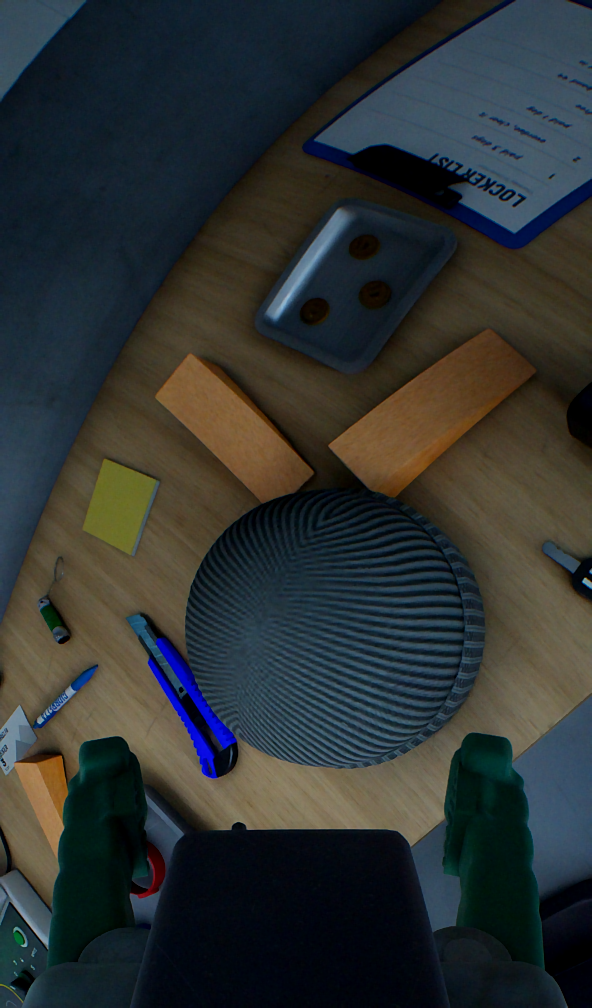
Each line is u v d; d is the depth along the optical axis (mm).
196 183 220
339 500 267
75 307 293
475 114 124
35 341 303
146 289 311
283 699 299
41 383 346
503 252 205
